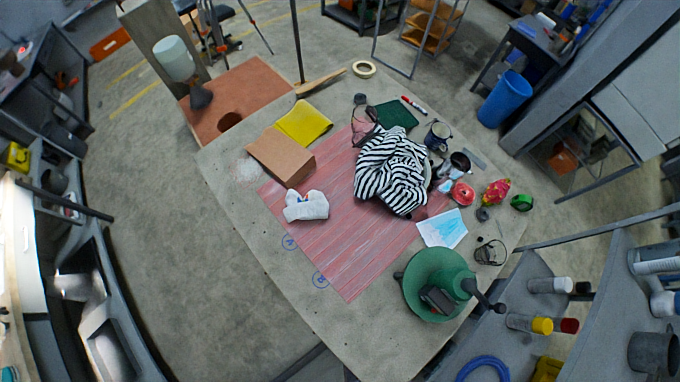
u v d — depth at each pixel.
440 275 0.460
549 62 1.271
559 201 1.521
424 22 2.015
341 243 0.661
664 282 1.019
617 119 0.844
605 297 0.359
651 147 0.725
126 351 0.816
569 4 1.457
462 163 0.647
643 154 0.785
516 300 0.770
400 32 2.119
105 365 0.783
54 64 1.641
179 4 1.350
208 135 1.096
